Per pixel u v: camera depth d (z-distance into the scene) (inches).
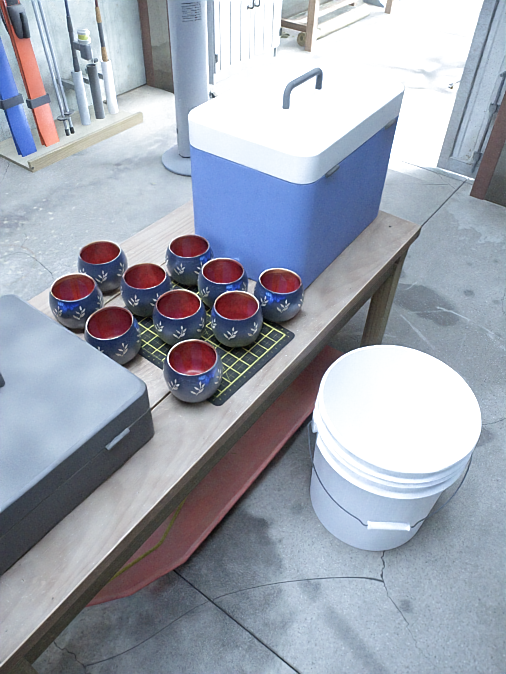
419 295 71.64
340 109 39.66
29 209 83.72
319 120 38.25
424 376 45.83
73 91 105.51
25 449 27.32
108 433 29.18
